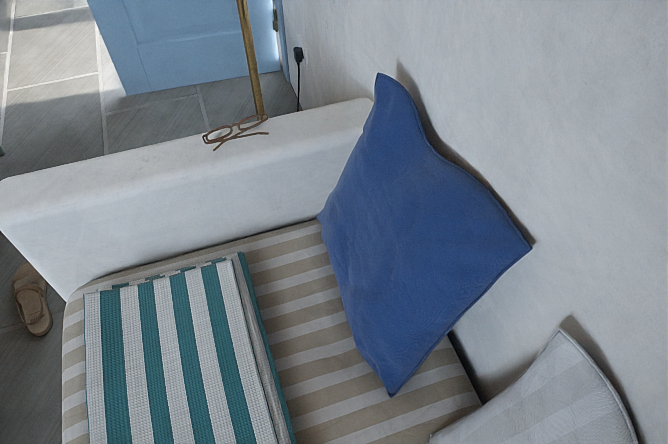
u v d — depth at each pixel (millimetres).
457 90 721
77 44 2236
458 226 693
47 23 2340
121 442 800
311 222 1125
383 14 913
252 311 954
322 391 887
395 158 821
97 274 1074
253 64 1176
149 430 816
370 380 898
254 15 1877
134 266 1093
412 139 811
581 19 460
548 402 575
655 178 427
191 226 1054
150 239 1044
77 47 2222
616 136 457
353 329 874
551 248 600
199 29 1874
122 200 937
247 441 806
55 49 2214
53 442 1224
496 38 596
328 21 1276
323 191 1107
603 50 445
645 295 473
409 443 834
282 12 1815
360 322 845
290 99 1995
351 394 884
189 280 987
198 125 1909
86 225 956
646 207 445
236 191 1018
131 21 1789
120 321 929
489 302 802
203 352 896
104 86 2056
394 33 887
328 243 972
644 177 438
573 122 506
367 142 856
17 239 927
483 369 897
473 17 631
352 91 1233
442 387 888
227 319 935
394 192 796
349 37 1143
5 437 1232
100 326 916
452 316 736
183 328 925
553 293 621
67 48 2218
